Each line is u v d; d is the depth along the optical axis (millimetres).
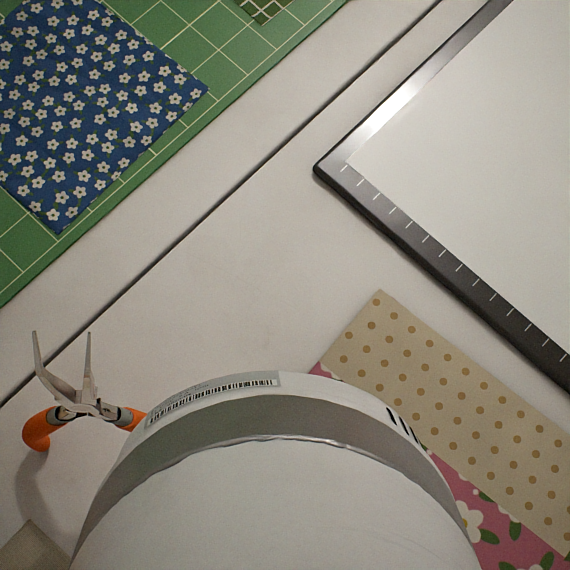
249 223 598
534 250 597
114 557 153
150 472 176
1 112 608
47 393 552
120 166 601
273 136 620
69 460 540
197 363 565
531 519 543
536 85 638
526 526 542
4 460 538
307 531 142
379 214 598
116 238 588
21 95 614
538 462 555
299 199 606
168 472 172
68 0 640
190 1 647
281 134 620
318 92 633
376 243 599
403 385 565
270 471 162
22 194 590
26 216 586
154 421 232
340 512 149
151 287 579
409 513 160
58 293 573
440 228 597
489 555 535
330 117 627
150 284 579
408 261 597
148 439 193
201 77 628
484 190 609
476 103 630
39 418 489
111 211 594
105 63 626
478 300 583
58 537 526
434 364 570
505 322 580
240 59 635
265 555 137
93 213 590
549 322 581
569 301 587
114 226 590
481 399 565
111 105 616
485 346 582
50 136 605
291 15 649
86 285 576
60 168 598
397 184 606
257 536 142
